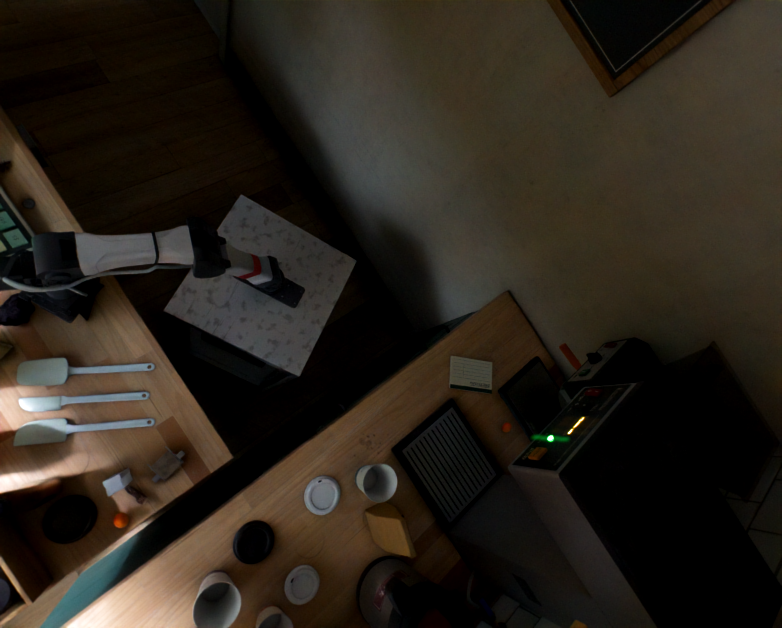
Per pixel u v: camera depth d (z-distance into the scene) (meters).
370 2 1.370
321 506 1.126
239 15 1.993
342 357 2.203
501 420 1.404
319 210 2.338
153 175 2.060
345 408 1.331
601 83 0.956
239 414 1.958
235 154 2.240
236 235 1.298
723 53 0.800
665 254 1.066
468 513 1.238
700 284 1.039
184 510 1.460
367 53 1.494
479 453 1.309
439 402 1.335
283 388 2.058
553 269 1.353
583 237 1.216
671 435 0.733
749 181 0.866
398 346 2.131
